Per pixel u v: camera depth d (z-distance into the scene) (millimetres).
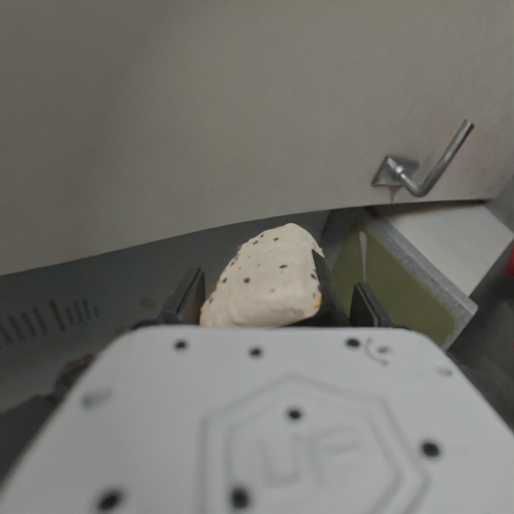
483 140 570
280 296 73
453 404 61
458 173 593
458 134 322
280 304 74
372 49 166
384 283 495
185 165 81
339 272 506
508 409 1635
